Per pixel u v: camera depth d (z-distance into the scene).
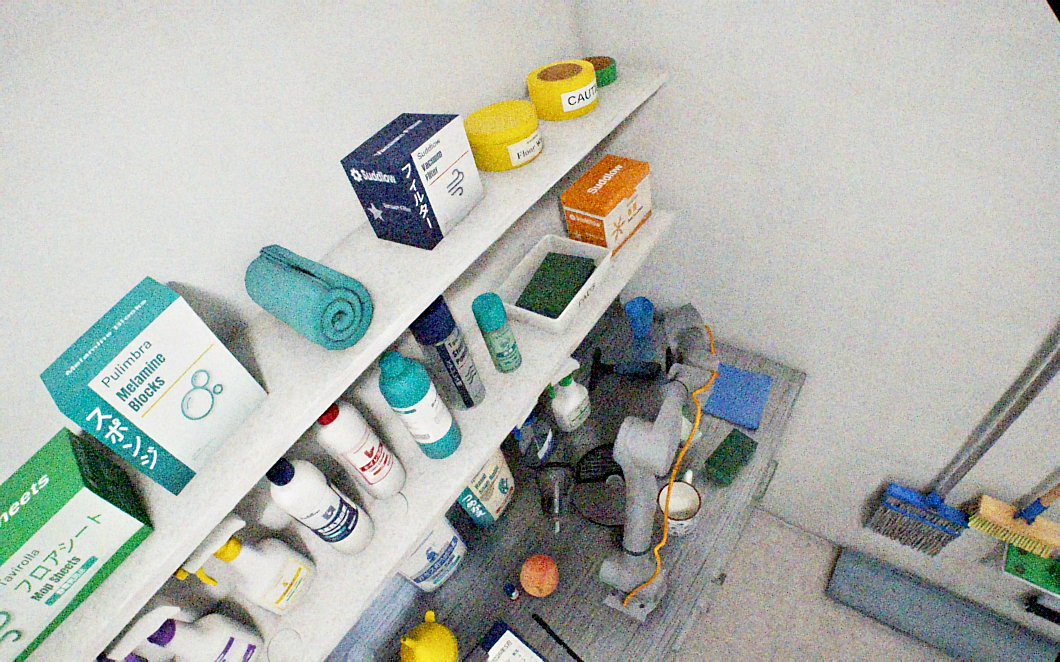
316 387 0.516
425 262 0.615
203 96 0.484
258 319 0.619
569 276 0.982
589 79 0.760
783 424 1.123
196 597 0.669
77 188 0.418
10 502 0.377
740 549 1.734
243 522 0.596
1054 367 0.707
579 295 0.912
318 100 0.593
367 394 0.832
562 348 0.904
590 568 1.014
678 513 1.041
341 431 0.654
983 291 0.776
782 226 0.976
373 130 0.673
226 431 0.490
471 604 1.013
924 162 0.710
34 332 0.423
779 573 1.642
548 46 0.887
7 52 0.336
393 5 0.621
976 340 0.844
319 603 0.682
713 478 1.081
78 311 0.453
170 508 0.449
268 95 0.541
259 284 0.554
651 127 1.006
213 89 0.490
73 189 0.415
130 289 0.491
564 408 1.180
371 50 0.623
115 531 0.403
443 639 0.947
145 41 0.419
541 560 0.975
